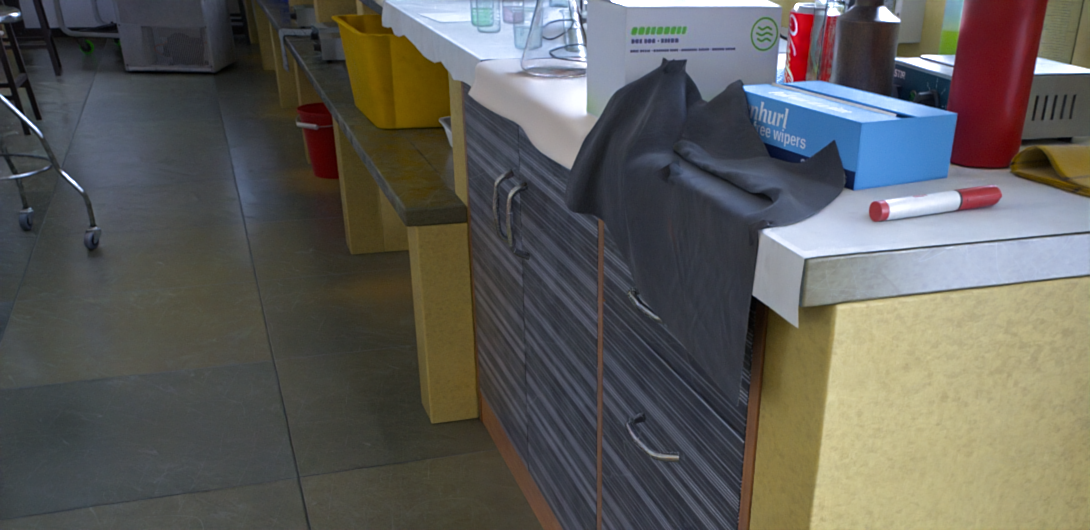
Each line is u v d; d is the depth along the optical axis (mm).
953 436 949
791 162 1056
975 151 1076
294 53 3783
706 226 959
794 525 964
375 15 2851
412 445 2162
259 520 1898
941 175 1037
